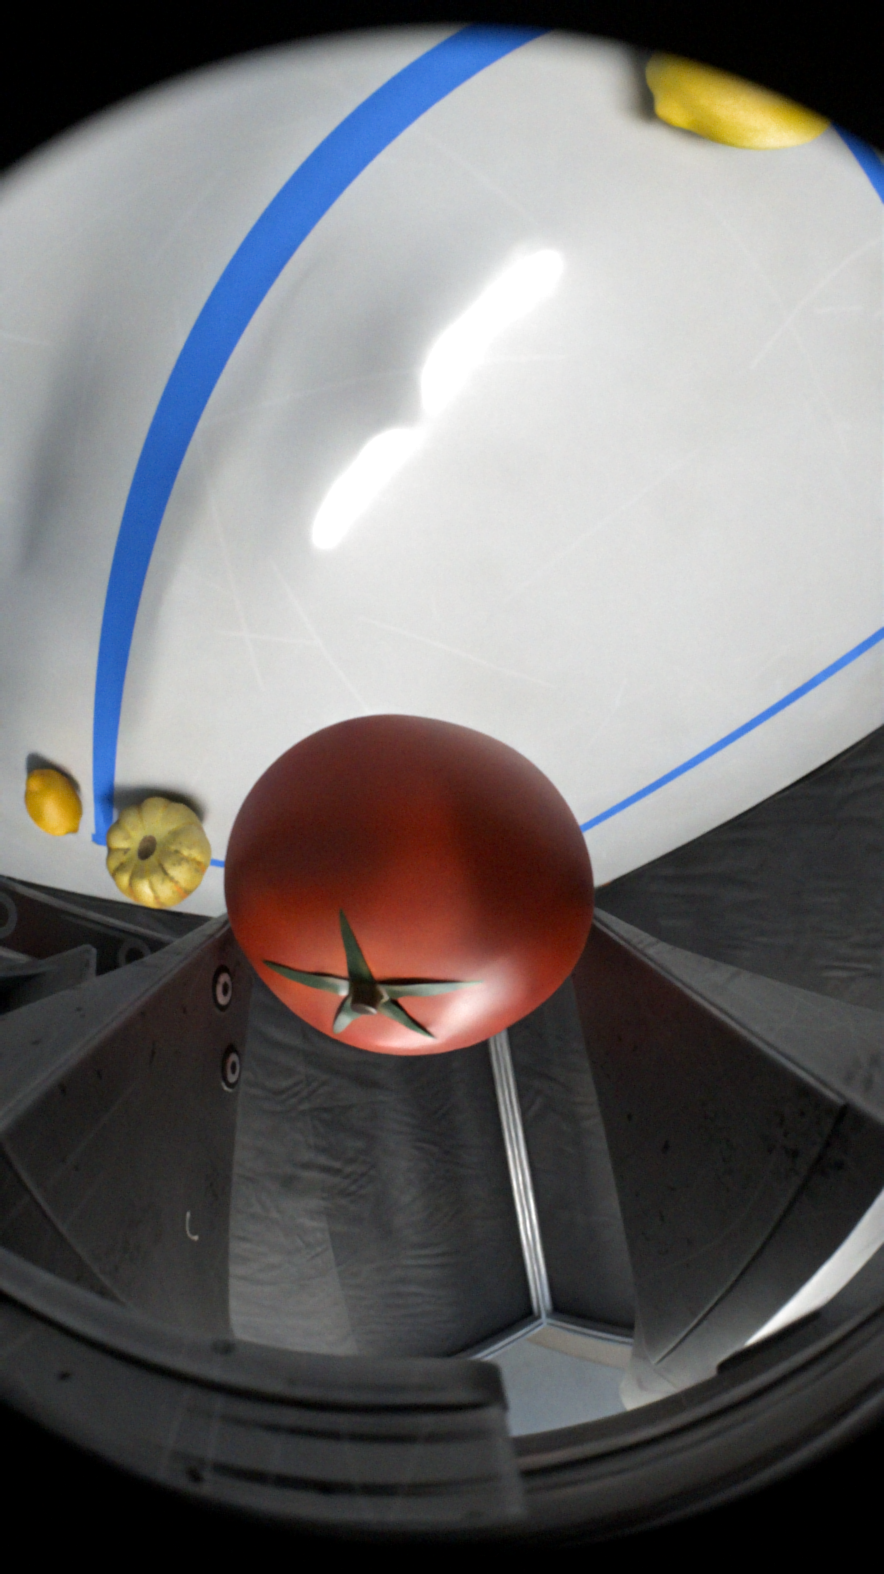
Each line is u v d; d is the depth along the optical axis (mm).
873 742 439
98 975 148
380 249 84
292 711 298
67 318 65
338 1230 479
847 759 474
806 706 374
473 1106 744
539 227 78
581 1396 522
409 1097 682
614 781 447
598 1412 421
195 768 331
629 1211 52
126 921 551
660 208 62
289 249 77
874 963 391
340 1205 510
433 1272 499
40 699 230
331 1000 66
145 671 239
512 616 257
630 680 318
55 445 111
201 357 106
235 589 209
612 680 316
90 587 180
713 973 54
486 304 109
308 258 82
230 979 71
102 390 101
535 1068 779
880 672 335
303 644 251
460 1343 413
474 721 337
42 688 223
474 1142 703
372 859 56
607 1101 67
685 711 359
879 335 81
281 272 85
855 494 174
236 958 75
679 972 55
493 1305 499
